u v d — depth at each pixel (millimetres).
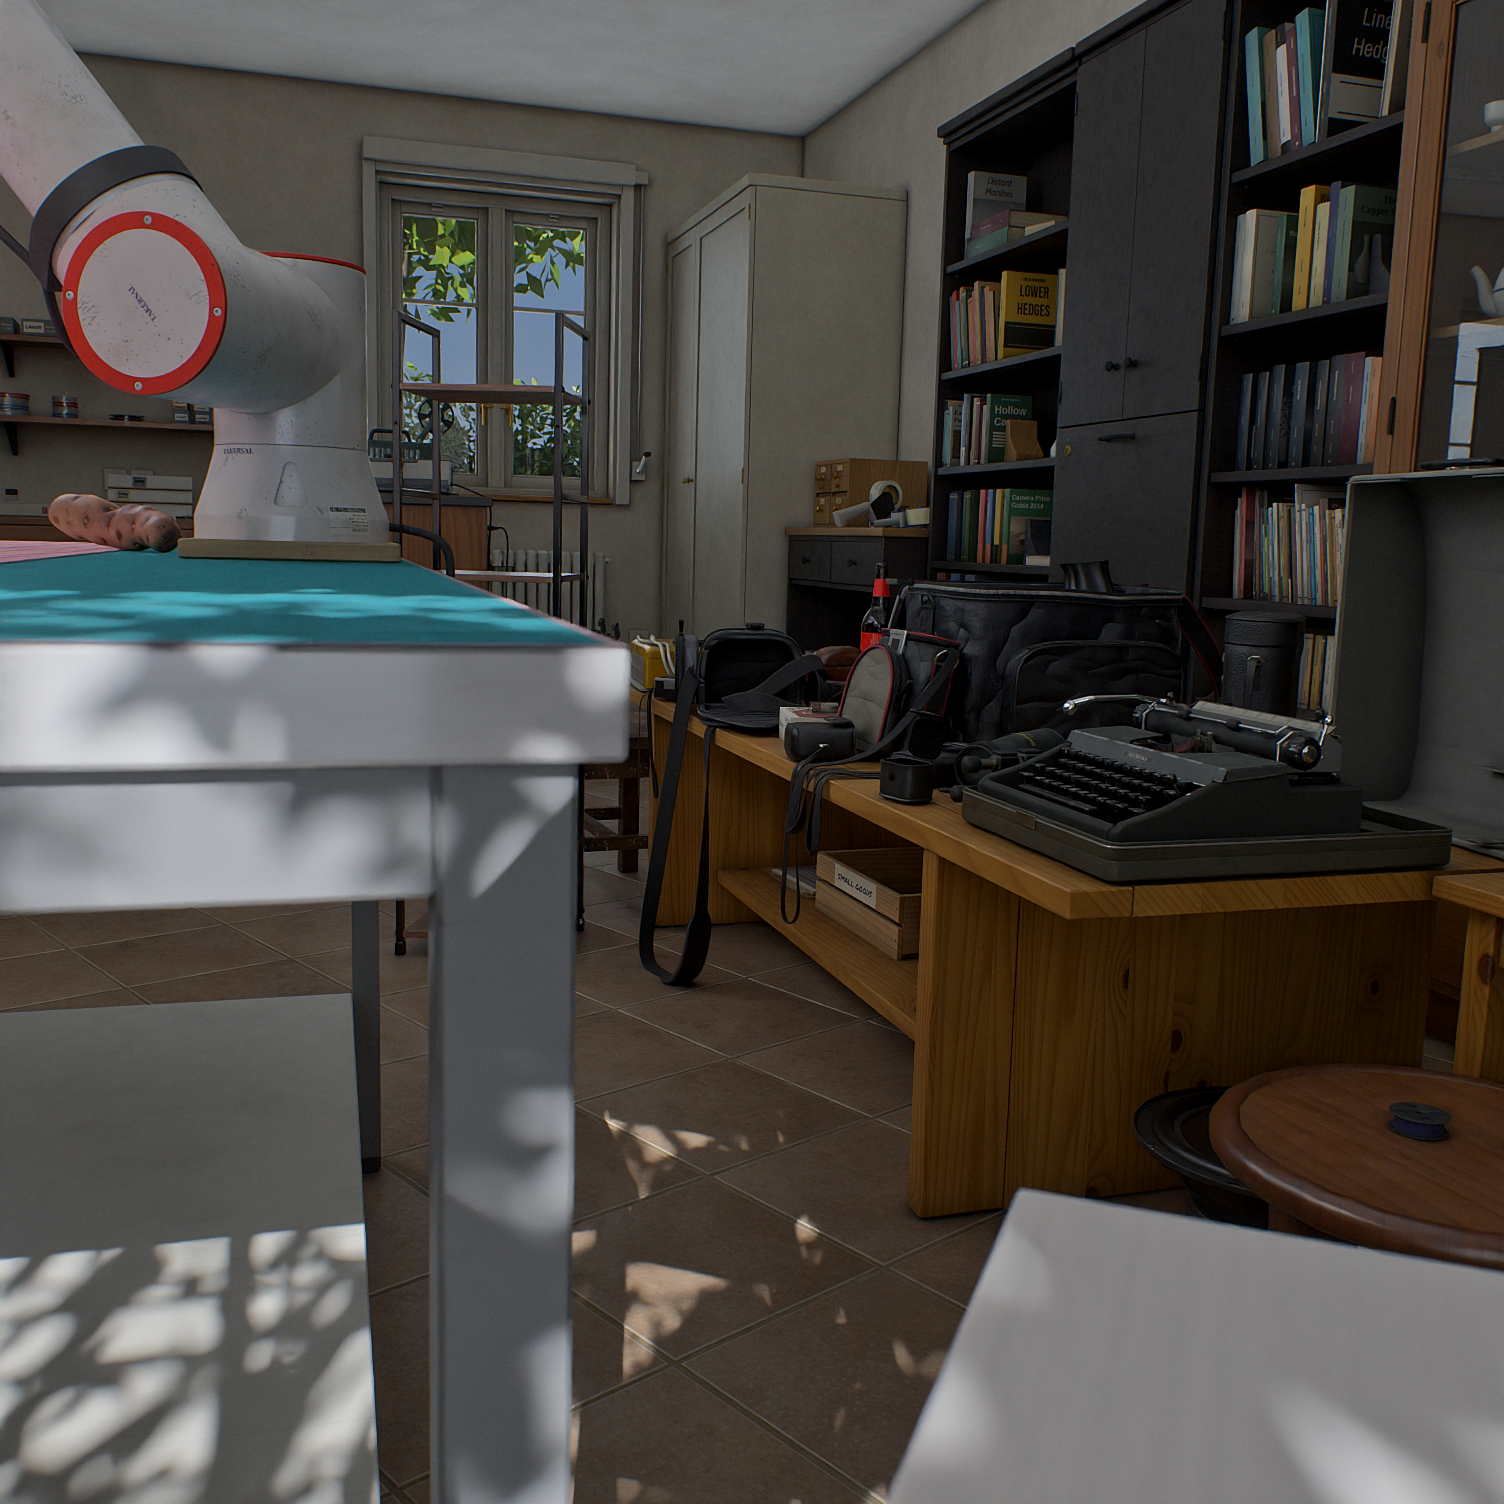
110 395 5827
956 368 4470
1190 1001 1832
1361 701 1883
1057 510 3817
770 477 5452
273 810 326
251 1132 1409
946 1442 186
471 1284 355
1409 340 2512
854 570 4858
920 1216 1759
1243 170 3105
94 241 951
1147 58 3389
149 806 319
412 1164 1879
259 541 1086
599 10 5022
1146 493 3424
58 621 363
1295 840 1468
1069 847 1480
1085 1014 1787
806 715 2299
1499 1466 184
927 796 1836
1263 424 3128
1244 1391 199
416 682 321
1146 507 3425
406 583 694
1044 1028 1772
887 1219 1763
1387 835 1503
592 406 6552
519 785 341
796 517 5505
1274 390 3102
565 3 4965
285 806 327
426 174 6035
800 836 3115
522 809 342
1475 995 1487
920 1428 189
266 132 5861
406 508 4500
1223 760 1501
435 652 321
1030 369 4198
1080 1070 1797
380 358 6210
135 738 307
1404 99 2709
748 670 2844
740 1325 1516
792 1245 1692
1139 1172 1846
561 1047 353
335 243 5998
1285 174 3054
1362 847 1496
